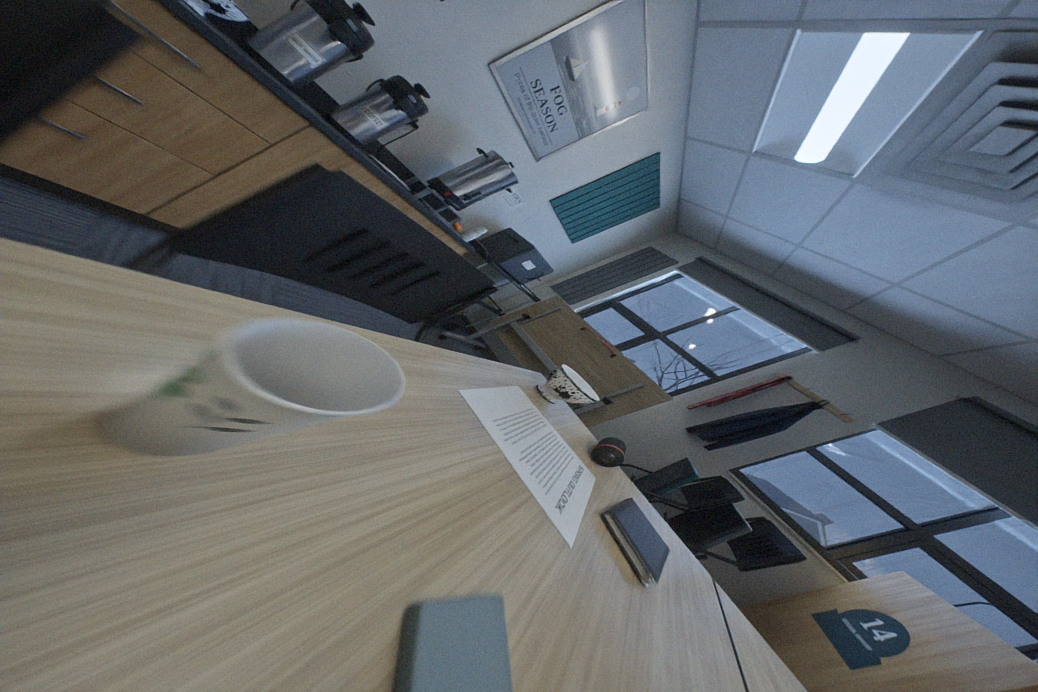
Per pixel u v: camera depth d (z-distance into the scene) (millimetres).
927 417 1614
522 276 2088
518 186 1781
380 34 1016
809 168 1407
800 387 1863
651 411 2077
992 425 1527
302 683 109
